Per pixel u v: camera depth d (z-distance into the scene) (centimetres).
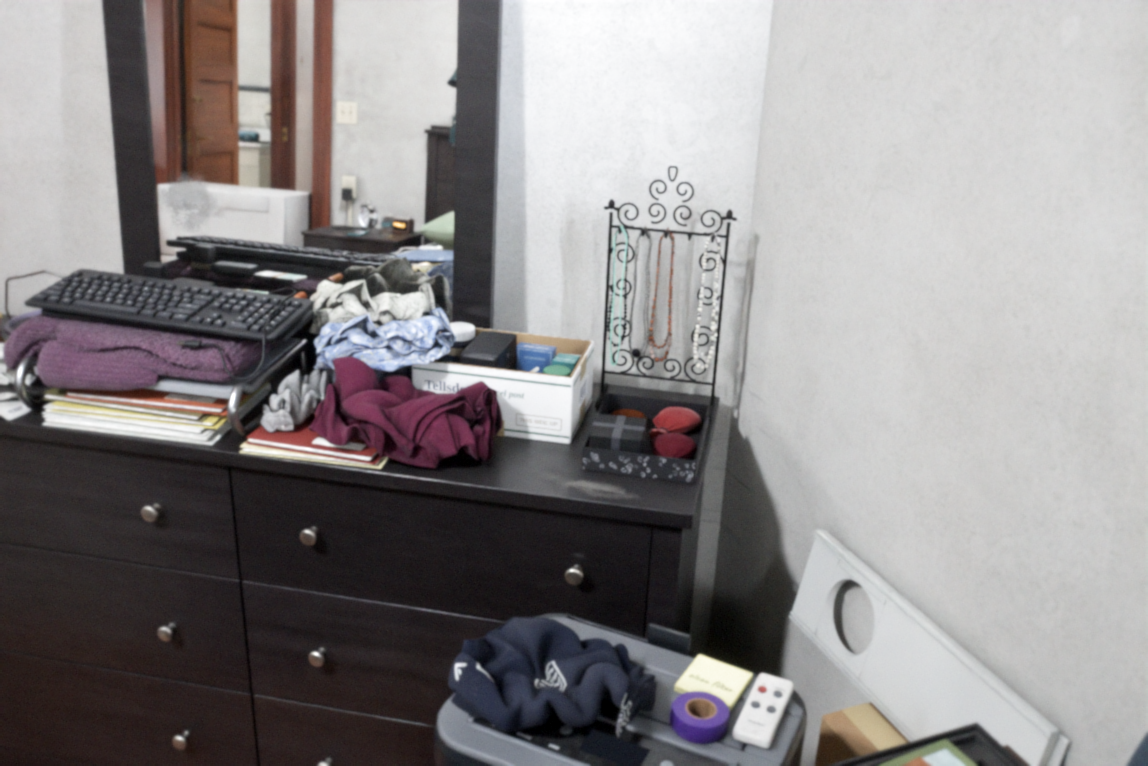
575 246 202.3
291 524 181.7
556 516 170.8
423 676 188.3
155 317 181.7
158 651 198.6
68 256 225.2
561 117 193.8
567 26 187.7
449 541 176.6
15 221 224.6
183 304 184.8
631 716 132.5
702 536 220.0
